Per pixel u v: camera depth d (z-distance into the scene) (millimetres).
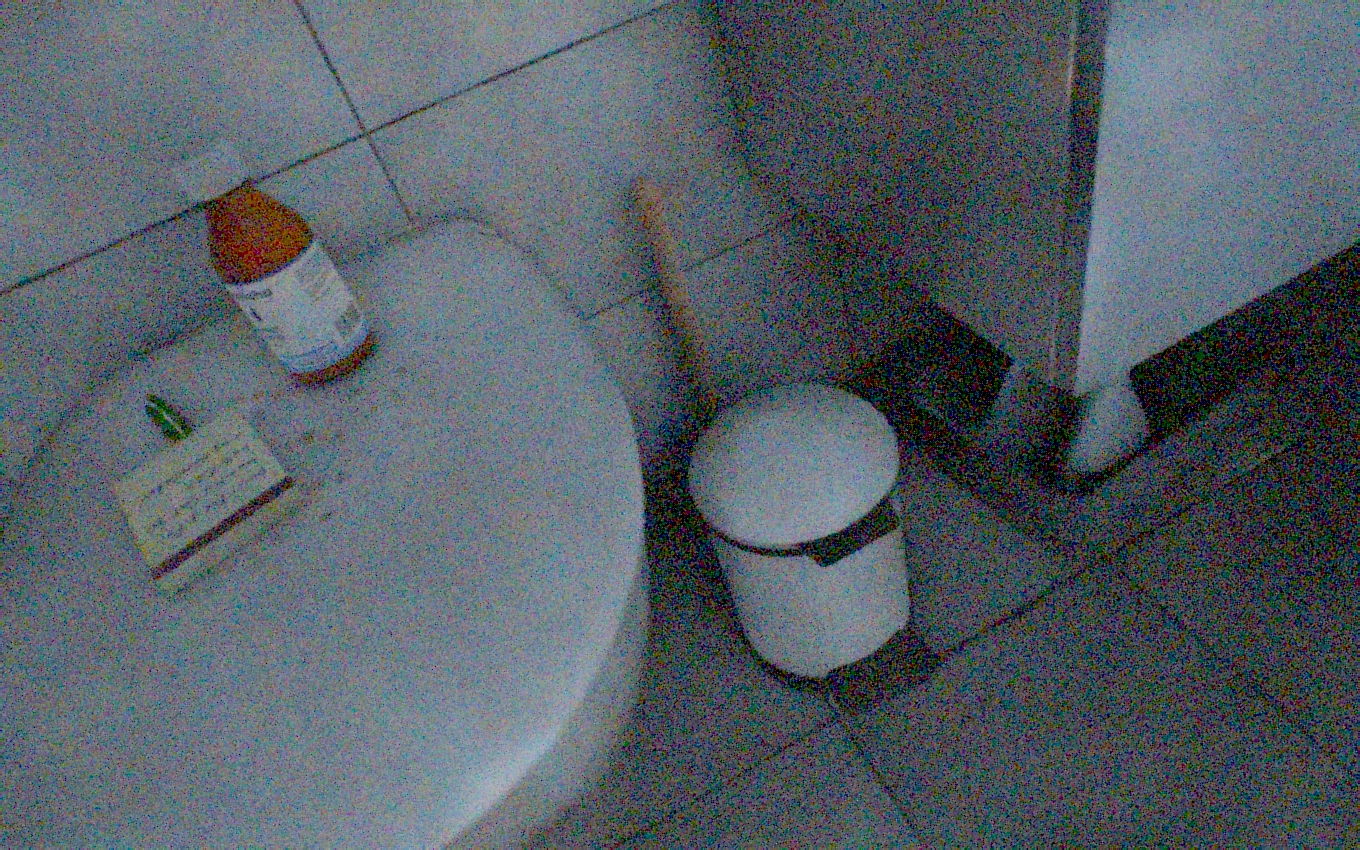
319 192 691
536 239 796
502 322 506
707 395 881
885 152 594
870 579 694
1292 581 761
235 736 340
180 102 616
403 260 590
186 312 700
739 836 722
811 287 970
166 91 608
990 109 471
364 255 616
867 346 1064
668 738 800
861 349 1062
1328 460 836
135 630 396
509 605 355
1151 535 827
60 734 364
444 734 320
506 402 449
